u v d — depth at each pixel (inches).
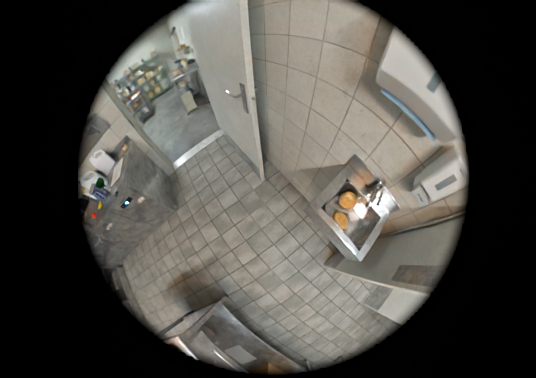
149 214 36.88
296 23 11.61
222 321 26.33
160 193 43.20
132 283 30.45
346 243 19.39
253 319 33.43
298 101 27.52
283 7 9.55
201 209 55.88
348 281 40.22
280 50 19.22
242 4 6.94
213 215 54.89
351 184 24.59
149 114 103.30
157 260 41.76
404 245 15.57
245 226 53.22
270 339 27.60
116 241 23.34
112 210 20.46
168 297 33.00
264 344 21.62
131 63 59.26
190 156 69.08
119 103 20.47
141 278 34.11
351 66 12.43
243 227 53.01
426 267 7.05
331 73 16.14
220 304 29.75
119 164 25.89
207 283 40.58
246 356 17.41
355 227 24.87
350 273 25.23
